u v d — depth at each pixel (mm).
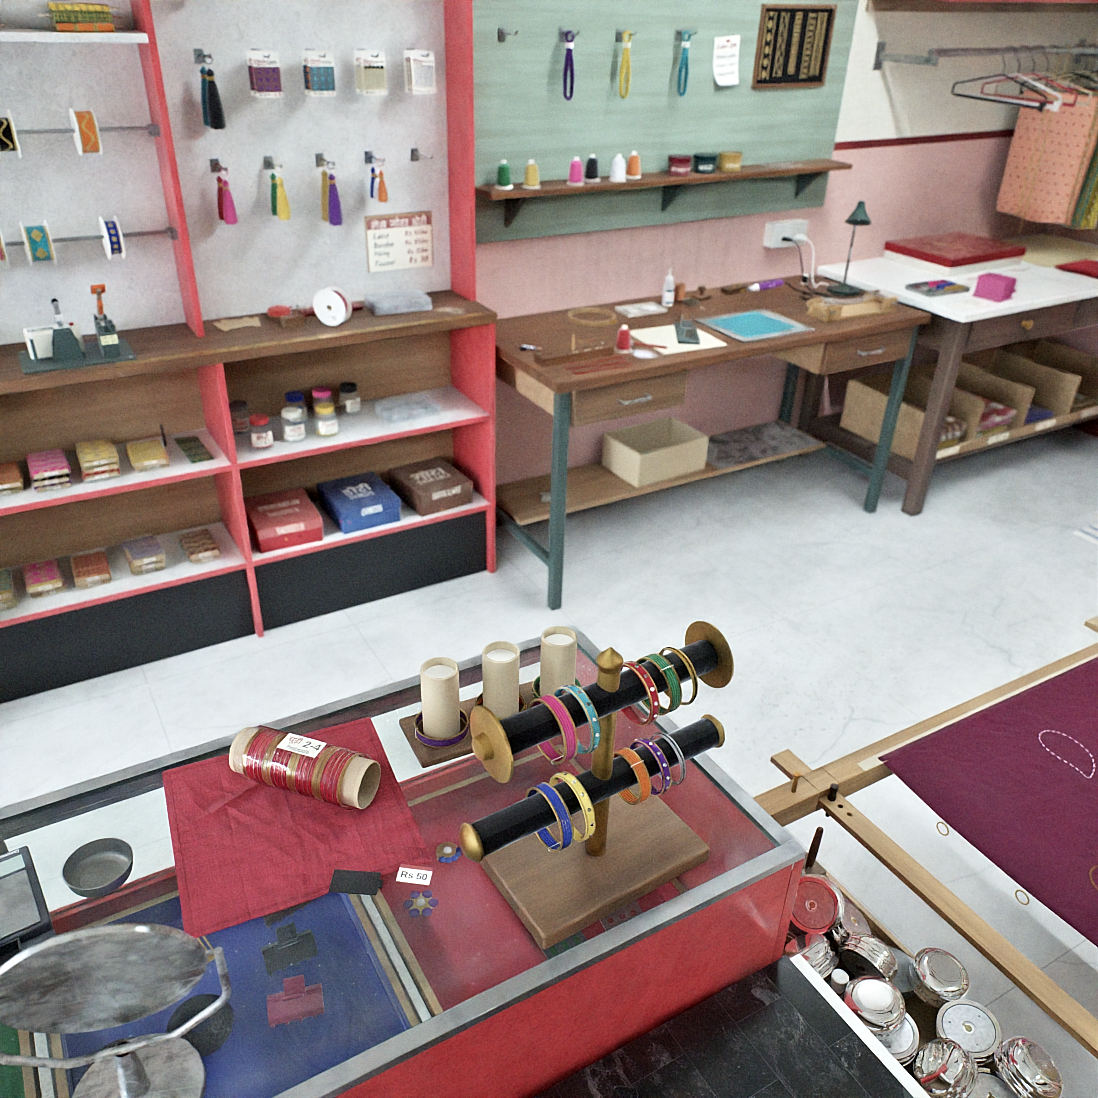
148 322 2598
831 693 2760
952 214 4021
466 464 3222
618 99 2996
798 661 2886
